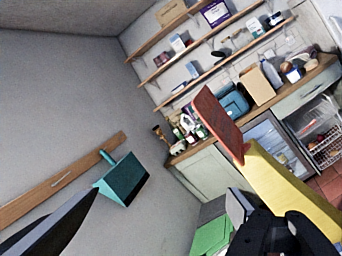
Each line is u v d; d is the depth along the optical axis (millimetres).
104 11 1186
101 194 815
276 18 1767
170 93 1870
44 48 982
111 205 824
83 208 83
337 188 1336
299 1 1617
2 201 662
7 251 66
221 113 716
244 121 1398
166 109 1873
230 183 1451
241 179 1454
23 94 814
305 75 1466
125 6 1359
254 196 1487
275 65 2005
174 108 1879
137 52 1584
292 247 83
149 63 1810
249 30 1768
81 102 966
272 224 87
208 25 1881
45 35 1030
